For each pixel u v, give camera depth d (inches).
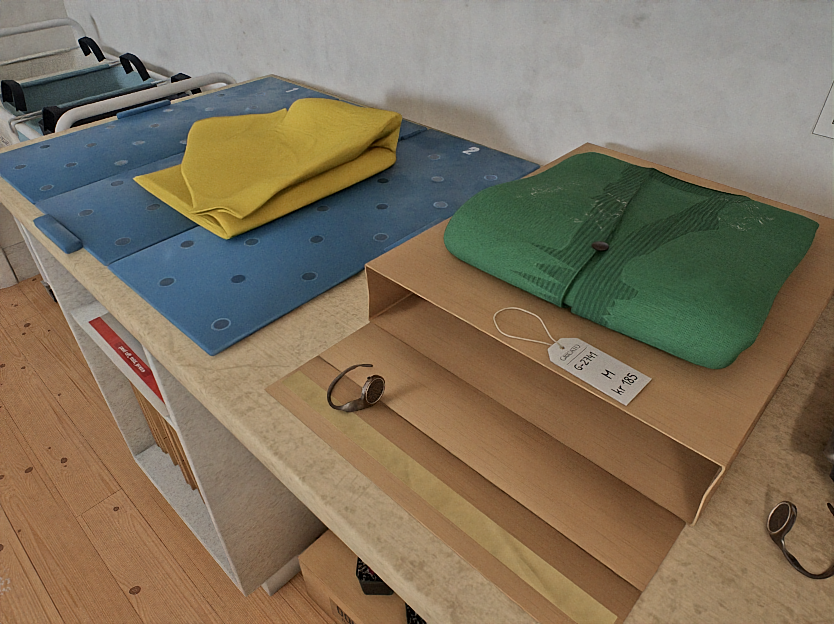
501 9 31.41
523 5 30.41
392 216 28.41
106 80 62.69
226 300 23.07
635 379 16.26
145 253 25.84
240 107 41.00
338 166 30.54
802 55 22.94
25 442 61.09
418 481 16.72
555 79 31.10
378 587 41.18
